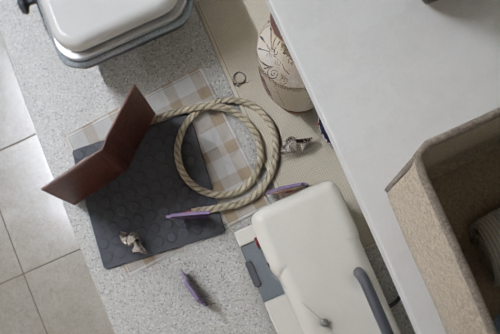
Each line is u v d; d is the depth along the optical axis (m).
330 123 0.632
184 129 1.348
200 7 1.394
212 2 1.395
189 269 1.327
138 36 1.257
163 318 1.317
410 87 0.633
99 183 1.318
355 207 1.329
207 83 1.374
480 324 0.465
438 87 0.632
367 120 0.631
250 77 1.371
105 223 1.341
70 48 1.219
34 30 1.405
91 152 1.361
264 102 1.363
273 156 1.338
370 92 0.634
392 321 1.027
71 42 1.206
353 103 0.633
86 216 1.349
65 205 1.353
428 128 0.628
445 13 0.642
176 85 1.376
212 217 1.334
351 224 1.047
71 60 1.261
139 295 1.324
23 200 2.133
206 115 1.366
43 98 1.384
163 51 1.387
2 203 2.135
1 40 2.207
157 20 1.250
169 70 1.381
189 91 1.373
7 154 2.155
